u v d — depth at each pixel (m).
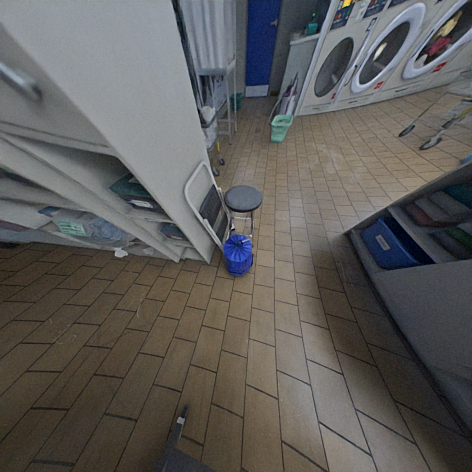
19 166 0.455
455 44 2.946
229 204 0.856
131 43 0.390
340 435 0.742
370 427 0.758
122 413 0.804
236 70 4.656
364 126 2.828
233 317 0.980
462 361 0.729
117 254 0.911
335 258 1.228
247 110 4.239
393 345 0.906
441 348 0.770
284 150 2.617
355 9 2.732
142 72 0.412
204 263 1.249
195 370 0.846
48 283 1.230
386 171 1.951
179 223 0.634
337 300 1.030
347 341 0.904
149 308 1.050
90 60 0.316
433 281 0.790
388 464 0.724
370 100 3.353
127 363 0.895
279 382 0.809
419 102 3.031
